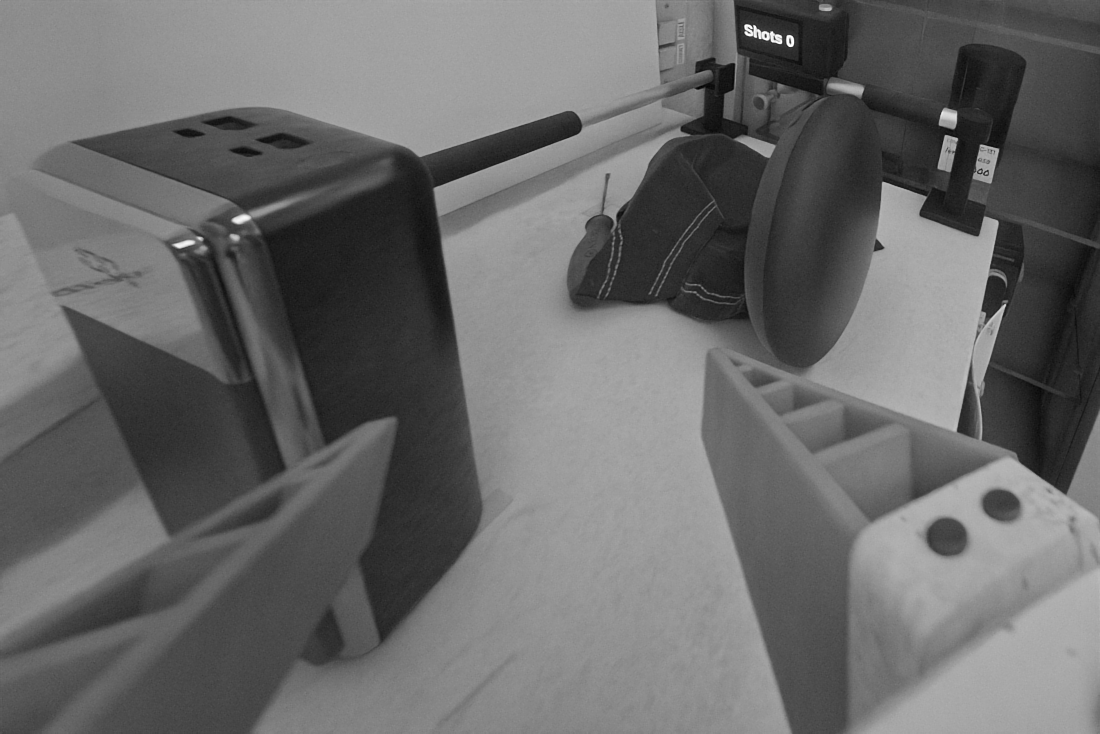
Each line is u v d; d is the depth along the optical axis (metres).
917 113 0.413
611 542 0.183
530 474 0.199
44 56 0.192
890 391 0.261
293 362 0.111
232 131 0.129
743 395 0.080
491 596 0.164
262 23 0.244
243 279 0.101
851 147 0.250
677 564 0.180
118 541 0.163
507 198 0.364
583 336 0.264
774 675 0.056
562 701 0.146
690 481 0.206
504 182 0.372
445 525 0.160
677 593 0.172
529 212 0.353
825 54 0.421
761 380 0.091
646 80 0.493
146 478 0.131
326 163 0.117
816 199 0.216
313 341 0.114
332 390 0.120
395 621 0.149
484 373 0.236
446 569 0.165
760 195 0.220
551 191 0.381
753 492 0.069
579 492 0.196
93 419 0.194
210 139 0.119
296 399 0.113
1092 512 0.598
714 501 0.200
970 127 0.393
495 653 0.152
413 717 0.139
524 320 0.267
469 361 0.241
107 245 0.100
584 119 0.354
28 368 0.132
